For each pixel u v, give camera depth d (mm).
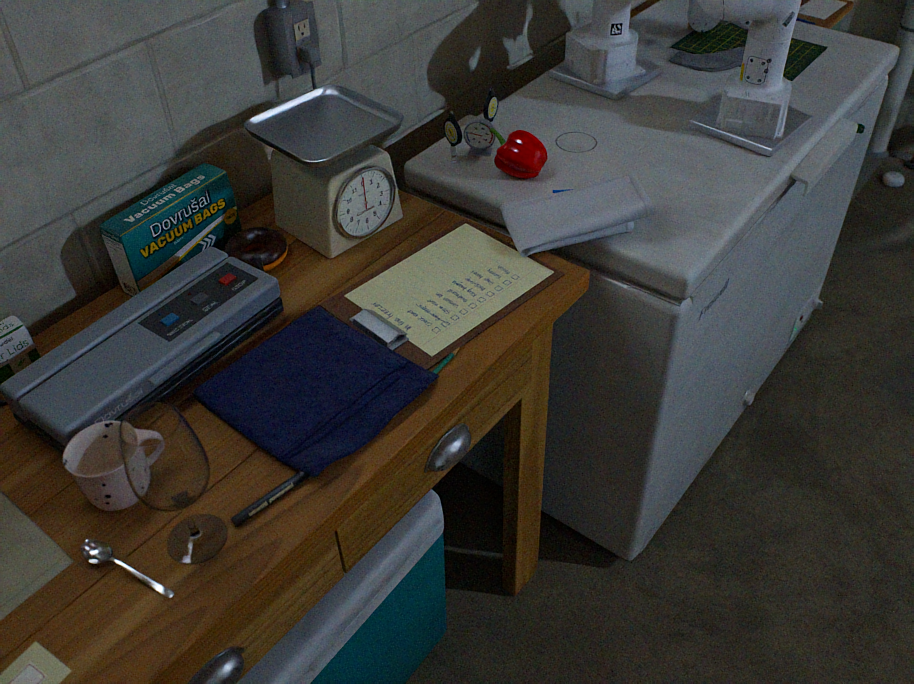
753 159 1607
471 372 1202
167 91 1323
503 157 1533
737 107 1610
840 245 2828
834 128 1715
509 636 1825
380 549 1458
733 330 1763
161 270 1335
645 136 1681
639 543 1876
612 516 1844
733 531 2006
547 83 1863
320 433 1107
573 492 1887
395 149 1839
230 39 1377
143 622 925
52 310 1317
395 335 1239
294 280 1368
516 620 1853
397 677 1699
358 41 1613
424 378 1180
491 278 1351
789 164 1595
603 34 1788
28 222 1223
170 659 893
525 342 1279
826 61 1919
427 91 1845
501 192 1543
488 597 1896
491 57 1984
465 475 2153
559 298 1318
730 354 1834
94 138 1254
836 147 1669
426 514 1512
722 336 1705
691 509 2057
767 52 1560
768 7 1500
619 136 1683
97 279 1366
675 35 2040
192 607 938
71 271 1317
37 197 1219
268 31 1425
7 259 1221
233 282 1251
